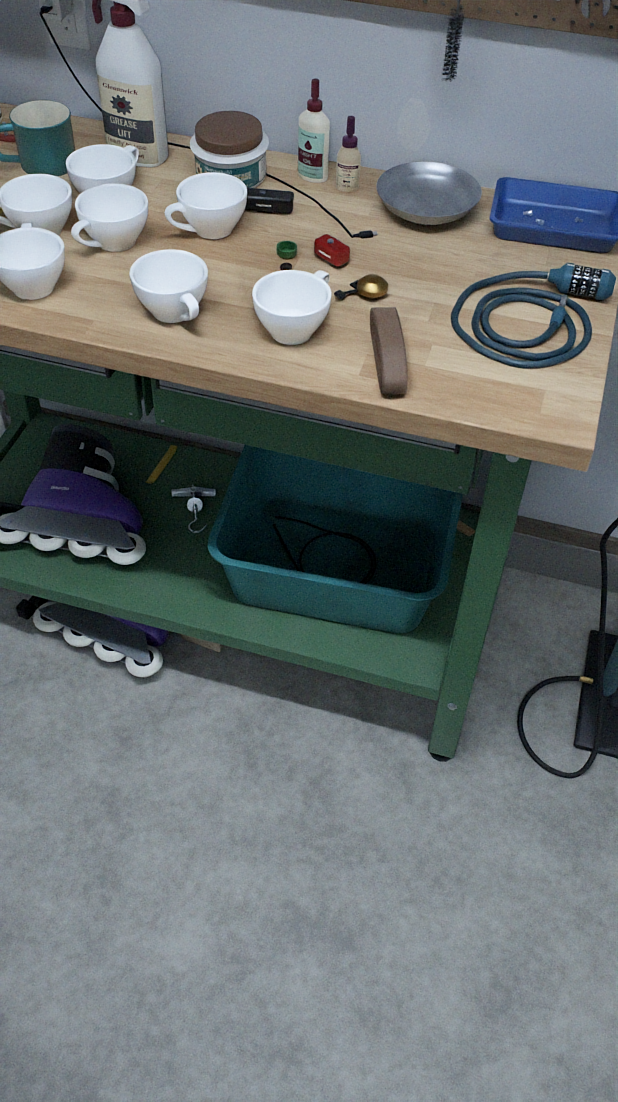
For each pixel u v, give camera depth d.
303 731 1.921
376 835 1.787
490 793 1.846
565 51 1.429
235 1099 1.510
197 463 2.077
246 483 1.882
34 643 2.039
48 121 1.586
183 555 1.913
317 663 1.775
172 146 1.641
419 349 1.312
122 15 1.444
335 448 1.377
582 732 1.914
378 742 1.909
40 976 1.618
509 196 1.545
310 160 1.551
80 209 1.420
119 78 1.498
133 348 1.299
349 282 1.406
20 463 2.064
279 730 1.921
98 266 1.416
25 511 1.899
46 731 1.908
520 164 1.563
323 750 1.895
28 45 1.657
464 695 1.708
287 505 2.001
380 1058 1.551
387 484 1.935
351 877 1.736
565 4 1.363
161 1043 1.557
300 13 1.495
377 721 1.939
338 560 1.910
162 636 1.987
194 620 1.813
